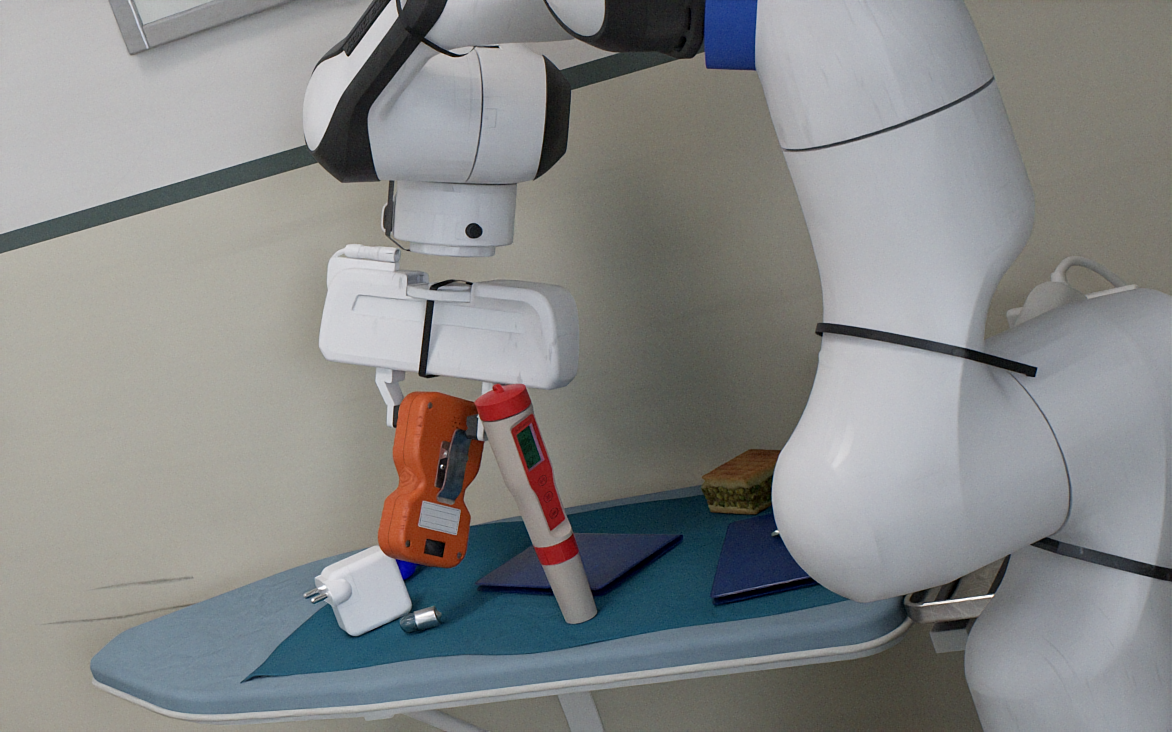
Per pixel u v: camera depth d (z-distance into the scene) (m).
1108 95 1.708
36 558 2.401
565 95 1.689
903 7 1.216
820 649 1.606
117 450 2.295
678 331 1.949
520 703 2.169
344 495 2.180
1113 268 1.753
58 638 2.428
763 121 1.845
